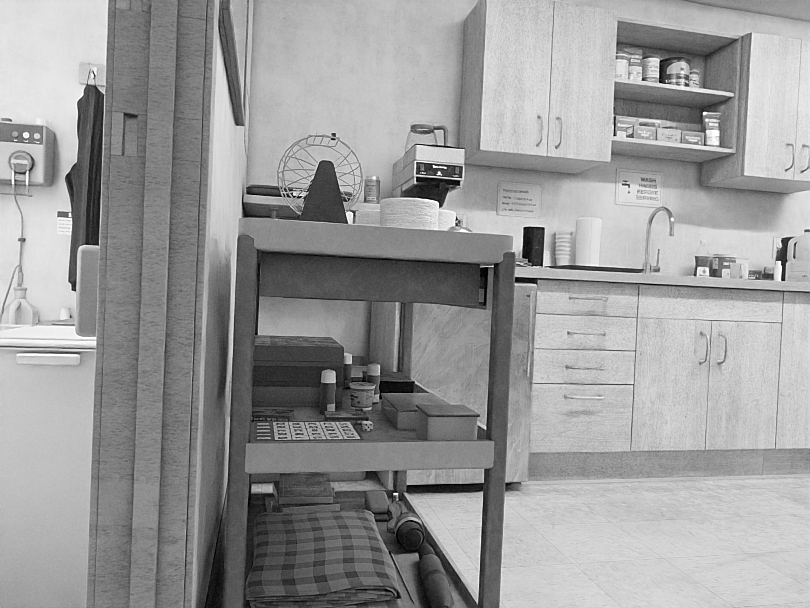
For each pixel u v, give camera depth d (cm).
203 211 91.8
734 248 345.2
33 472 136.6
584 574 182.2
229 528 106.1
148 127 88.2
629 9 327.5
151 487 89.6
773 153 311.3
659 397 272.1
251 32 277.1
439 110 306.6
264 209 264.1
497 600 117.1
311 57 292.6
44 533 137.9
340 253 109.2
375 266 119.2
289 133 291.3
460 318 247.2
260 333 290.8
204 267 92.1
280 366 153.1
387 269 119.7
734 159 314.6
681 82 313.5
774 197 349.9
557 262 314.0
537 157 288.7
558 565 187.5
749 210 346.6
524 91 281.8
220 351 153.9
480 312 249.0
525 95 282.0
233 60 128.6
